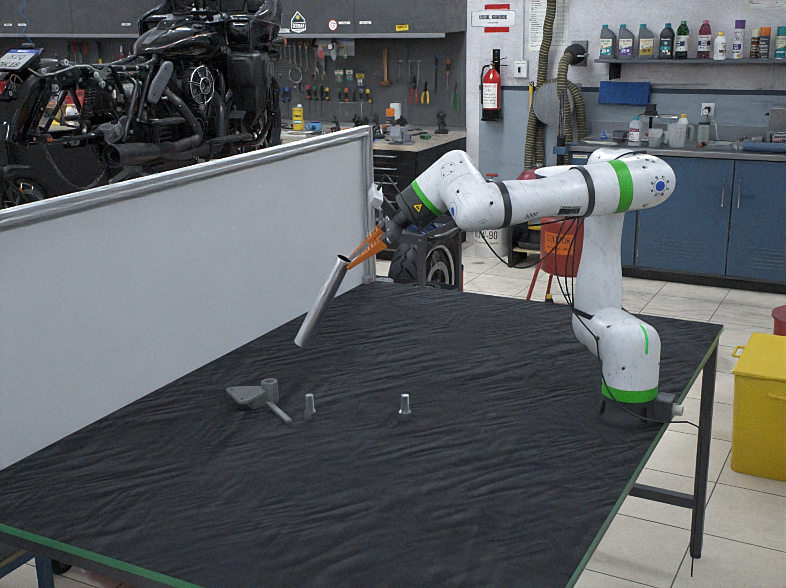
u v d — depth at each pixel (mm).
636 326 2314
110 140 4881
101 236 2399
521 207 2125
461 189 2125
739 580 3174
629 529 3485
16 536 1984
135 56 5432
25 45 4698
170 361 2690
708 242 6253
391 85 7670
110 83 5014
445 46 7366
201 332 2797
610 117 6939
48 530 1949
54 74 4679
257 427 2400
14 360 2205
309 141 3131
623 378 2329
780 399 3713
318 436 2343
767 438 3784
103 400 2474
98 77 4931
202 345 2809
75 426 2399
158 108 5360
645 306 6003
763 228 6071
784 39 6180
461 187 2128
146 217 2535
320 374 2737
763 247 6101
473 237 7703
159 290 2614
